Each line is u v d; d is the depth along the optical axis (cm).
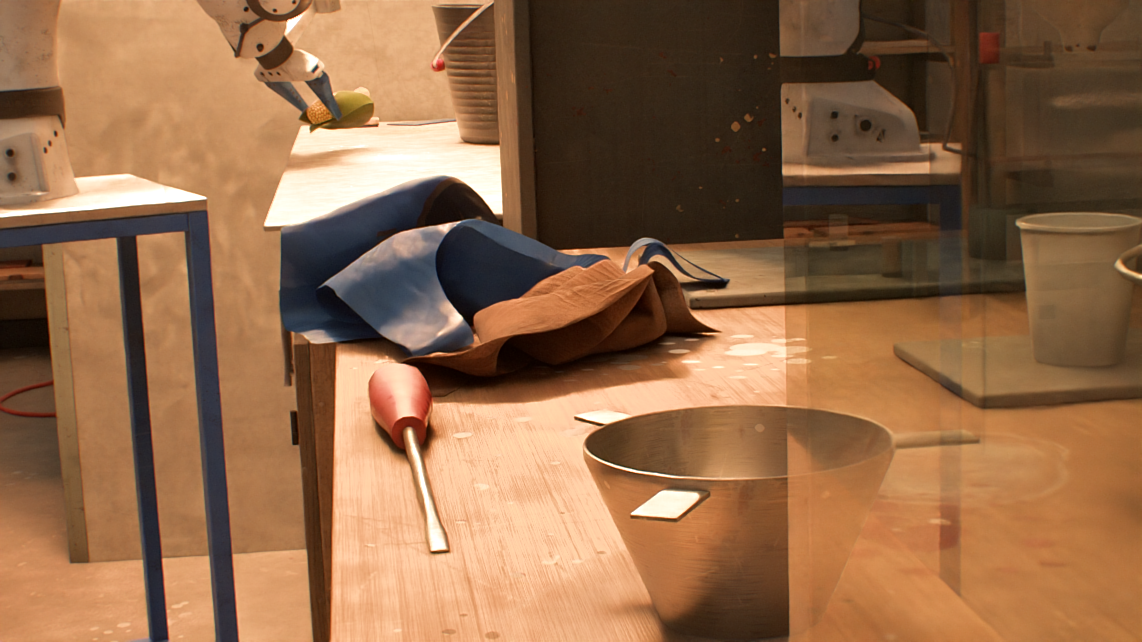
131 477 375.5
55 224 215.0
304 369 206.4
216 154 367.1
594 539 76.4
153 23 361.3
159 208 219.9
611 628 65.4
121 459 374.6
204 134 366.2
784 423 70.5
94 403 372.0
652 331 116.3
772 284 135.7
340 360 117.4
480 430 96.8
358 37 367.0
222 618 230.5
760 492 60.1
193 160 366.7
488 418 99.5
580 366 112.8
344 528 79.3
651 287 116.4
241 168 368.2
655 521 57.7
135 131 364.3
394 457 91.6
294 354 206.0
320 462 203.1
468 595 69.7
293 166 266.4
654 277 119.4
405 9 367.3
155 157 365.7
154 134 364.9
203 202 222.3
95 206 217.1
